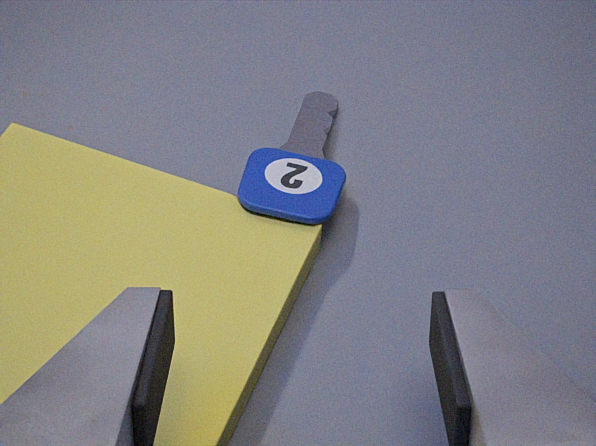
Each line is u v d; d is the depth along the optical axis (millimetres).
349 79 264
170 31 271
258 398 204
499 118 258
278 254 215
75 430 134
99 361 149
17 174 225
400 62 269
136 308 164
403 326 217
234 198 224
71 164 228
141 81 259
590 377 212
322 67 266
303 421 201
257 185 225
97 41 267
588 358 214
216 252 215
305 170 231
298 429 200
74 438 132
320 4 282
